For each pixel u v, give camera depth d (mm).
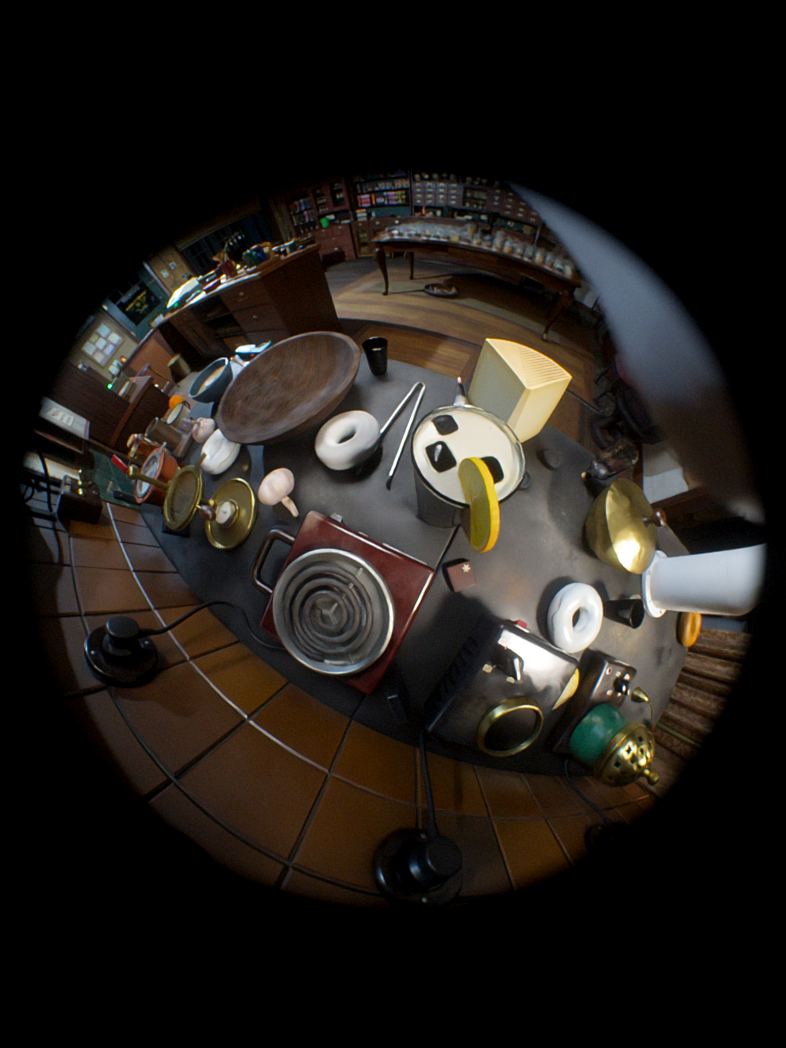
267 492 232
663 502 747
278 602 195
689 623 154
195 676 145
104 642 72
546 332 1263
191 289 744
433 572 202
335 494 277
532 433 256
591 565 232
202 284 834
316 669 178
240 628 259
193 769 62
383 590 185
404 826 88
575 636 193
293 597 204
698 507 489
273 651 251
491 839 71
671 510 701
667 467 728
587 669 207
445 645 236
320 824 71
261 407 294
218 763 81
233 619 262
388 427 287
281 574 213
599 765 93
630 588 217
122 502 303
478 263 1577
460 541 254
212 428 307
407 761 180
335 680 239
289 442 298
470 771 181
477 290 1589
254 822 51
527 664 165
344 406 300
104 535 169
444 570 251
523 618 232
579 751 134
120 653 80
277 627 187
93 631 70
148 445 439
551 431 267
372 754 175
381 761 169
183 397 609
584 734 143
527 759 190
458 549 253
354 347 238
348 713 230
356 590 200
